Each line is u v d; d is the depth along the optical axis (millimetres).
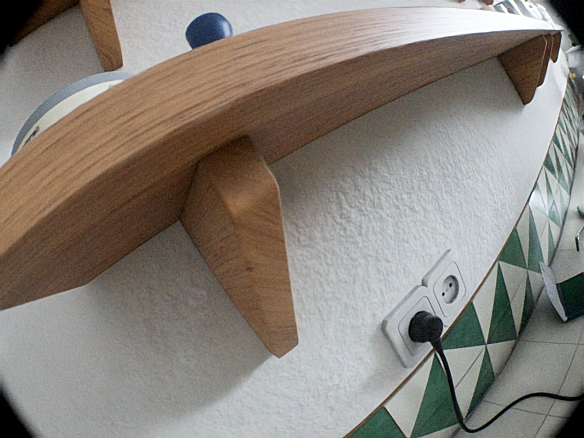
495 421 329
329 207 324
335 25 90
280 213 128
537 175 568
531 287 489
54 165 54
